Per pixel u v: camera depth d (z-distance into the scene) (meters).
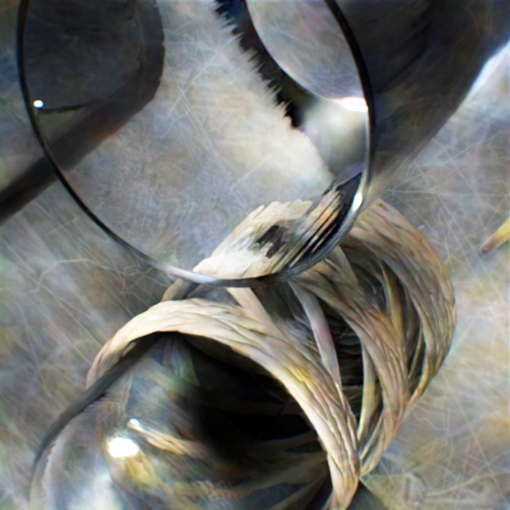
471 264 0.319
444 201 0.314
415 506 0.374
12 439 0.315
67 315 0.349
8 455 0.312
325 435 0.261
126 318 0.362
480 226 0.312
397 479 0.372
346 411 0.271
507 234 0.161
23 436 0.318
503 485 0.351
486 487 0.355
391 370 0.289
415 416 0.356
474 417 0.344
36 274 0.351
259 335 0.267
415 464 0.365
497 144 0.298
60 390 0.333
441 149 0.307
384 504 0.381
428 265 0.318
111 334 0.355
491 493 0.355
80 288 0.358
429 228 0.321
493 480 0.352
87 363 0.344
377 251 0.307
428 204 0.317
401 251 0.312
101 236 0.375
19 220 0.359
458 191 0.310
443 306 0.318
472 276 0.321
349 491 0.275
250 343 0.262
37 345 0.337
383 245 0.308
